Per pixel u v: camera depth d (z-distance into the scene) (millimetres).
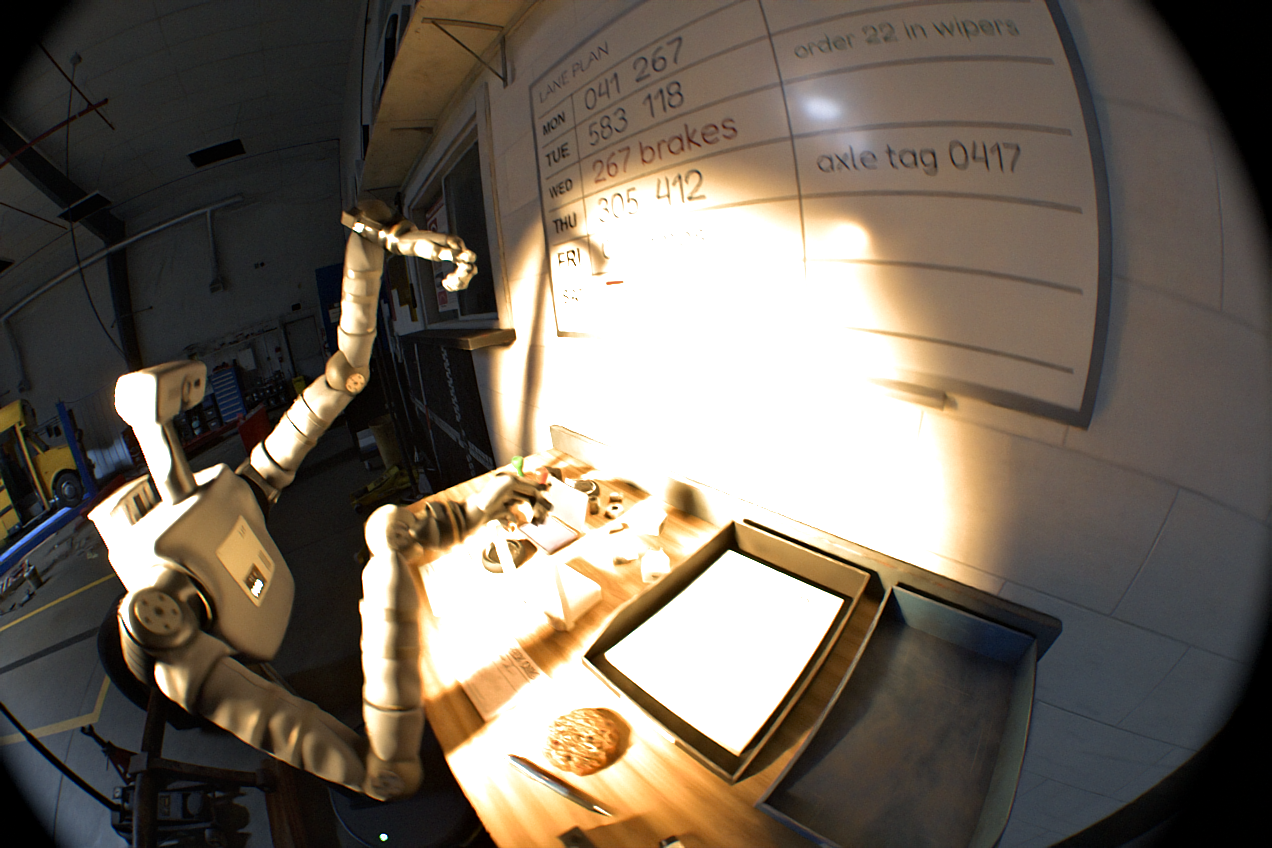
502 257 1066
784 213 416
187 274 5219
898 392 347
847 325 408
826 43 250
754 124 385
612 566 633
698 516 729
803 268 427
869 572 456
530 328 1079
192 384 327
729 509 658
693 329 611
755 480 629
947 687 271
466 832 555
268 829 427
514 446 1478
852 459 472
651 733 341
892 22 174
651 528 696
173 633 182
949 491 359
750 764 277
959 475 343
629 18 419
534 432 1281
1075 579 200
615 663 429
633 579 597
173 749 480
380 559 360
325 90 4358
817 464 522
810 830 180
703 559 577
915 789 179
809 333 455
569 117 636
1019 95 117
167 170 3186
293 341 7953
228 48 1775
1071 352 183
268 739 199
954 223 253
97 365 3558
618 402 865
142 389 224
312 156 6534
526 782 287
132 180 2474
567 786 283
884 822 162
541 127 713
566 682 421
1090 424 182
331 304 3320
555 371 1042
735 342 555
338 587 1778
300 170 6546
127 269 3729
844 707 309
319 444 4308
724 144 433
